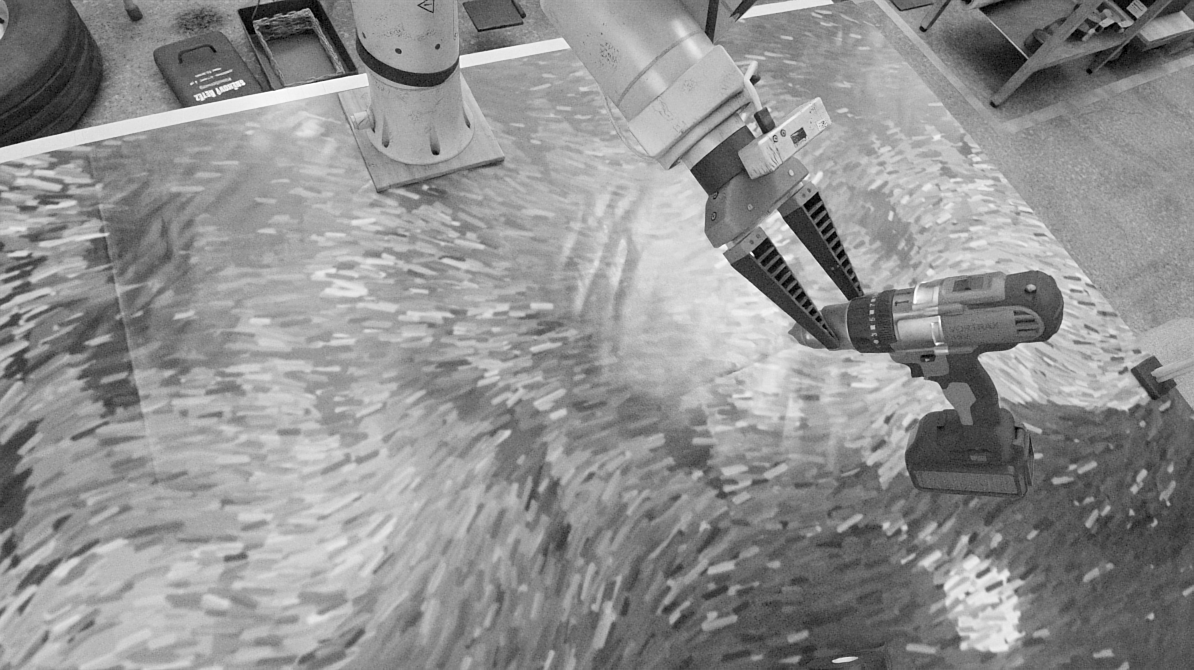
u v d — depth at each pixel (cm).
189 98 160.9
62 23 147.3
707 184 51.6
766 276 50.3
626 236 86.4
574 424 72.9
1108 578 77.6
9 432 60.7
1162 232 228.7
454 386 72.1
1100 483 83.8
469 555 64.4
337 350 71.3
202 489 62.1
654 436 74.2
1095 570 77.7
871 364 85.0
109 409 63.6
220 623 57.4
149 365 66.4
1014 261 99.7
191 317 69.6
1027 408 87.0
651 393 76.6
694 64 44.9
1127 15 258.9
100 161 75.9
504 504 67.4
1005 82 251.0
